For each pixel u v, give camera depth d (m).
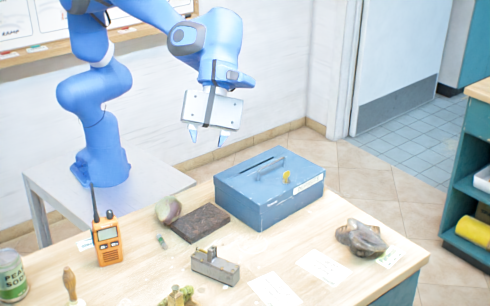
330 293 1.291
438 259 2.768
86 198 1.801
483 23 4.162
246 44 3.346
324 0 3.474
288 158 1.634
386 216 3.069
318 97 3.794
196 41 1.260
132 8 1.391
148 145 3.187
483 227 2.670
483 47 4.308
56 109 2.742
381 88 3.821
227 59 1.250
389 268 1.366
